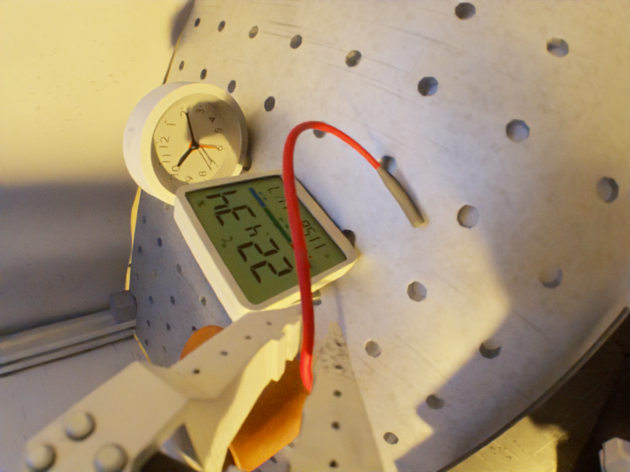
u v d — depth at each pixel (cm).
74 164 28.3
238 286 13.3
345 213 18.8
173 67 29.7
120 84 27.8
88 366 37.9
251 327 9.0
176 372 6.6
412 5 14.1
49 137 24.5
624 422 7.7
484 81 12.8
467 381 15.1
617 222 9.8
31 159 23.7
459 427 15.5
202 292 30.0
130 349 44.7
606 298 10.3
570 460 9.3
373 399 19.1
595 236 10.5
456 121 14.1
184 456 6.1
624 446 7.3
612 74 8.7
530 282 12.8
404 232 16.7
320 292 20.5
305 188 20.5
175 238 32.2
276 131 21.4
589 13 8.5
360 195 18.1
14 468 19.4
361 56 16.6
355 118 17.5
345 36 17.0
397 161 16.4
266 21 20.7
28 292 31.0
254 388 8.2
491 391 14.3
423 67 14.6
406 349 17.3
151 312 39.8
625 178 9.3
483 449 12.2
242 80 23.0
